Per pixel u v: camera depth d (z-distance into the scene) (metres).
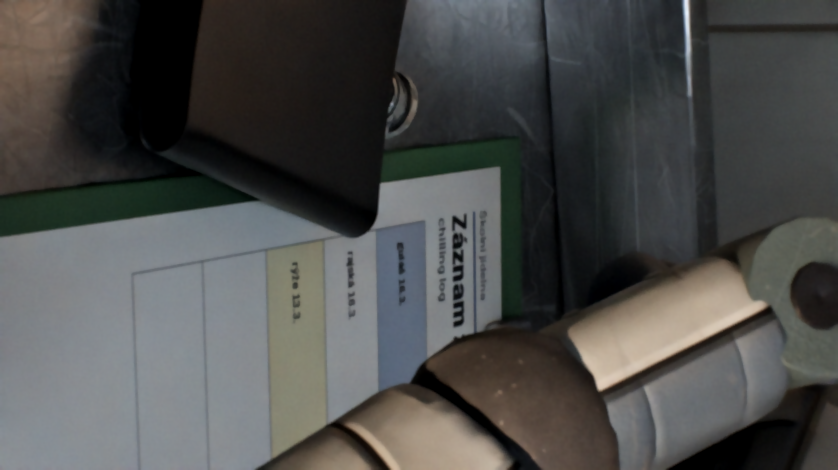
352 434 0.158
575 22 0.656
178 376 0.486
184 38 0.458
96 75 0.457
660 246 0.658
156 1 0.467
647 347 0.169
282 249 0.524
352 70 0.519
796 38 0.663
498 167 0.633
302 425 0.537
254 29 0.478
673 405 0.168
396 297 0.579
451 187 0.605
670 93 0.641
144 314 0.472
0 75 0.427
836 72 0.658
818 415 0.189
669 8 0.634
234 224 0.504
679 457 0.173
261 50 0.481
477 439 0.157
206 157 0.463
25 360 0.435
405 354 0.585
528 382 0.162
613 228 0.667
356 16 0.520
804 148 0.671
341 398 0.554
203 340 0.494
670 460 0.172
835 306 0.177
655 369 0.168
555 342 0.168
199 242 0.491
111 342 0.462
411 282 0.586
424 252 0.592
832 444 0.185
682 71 0.637
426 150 0.591
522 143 0.654
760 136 0.680
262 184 0.484
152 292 0.475
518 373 0.162
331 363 0.549
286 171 0.489
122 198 0.463
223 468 0.505
